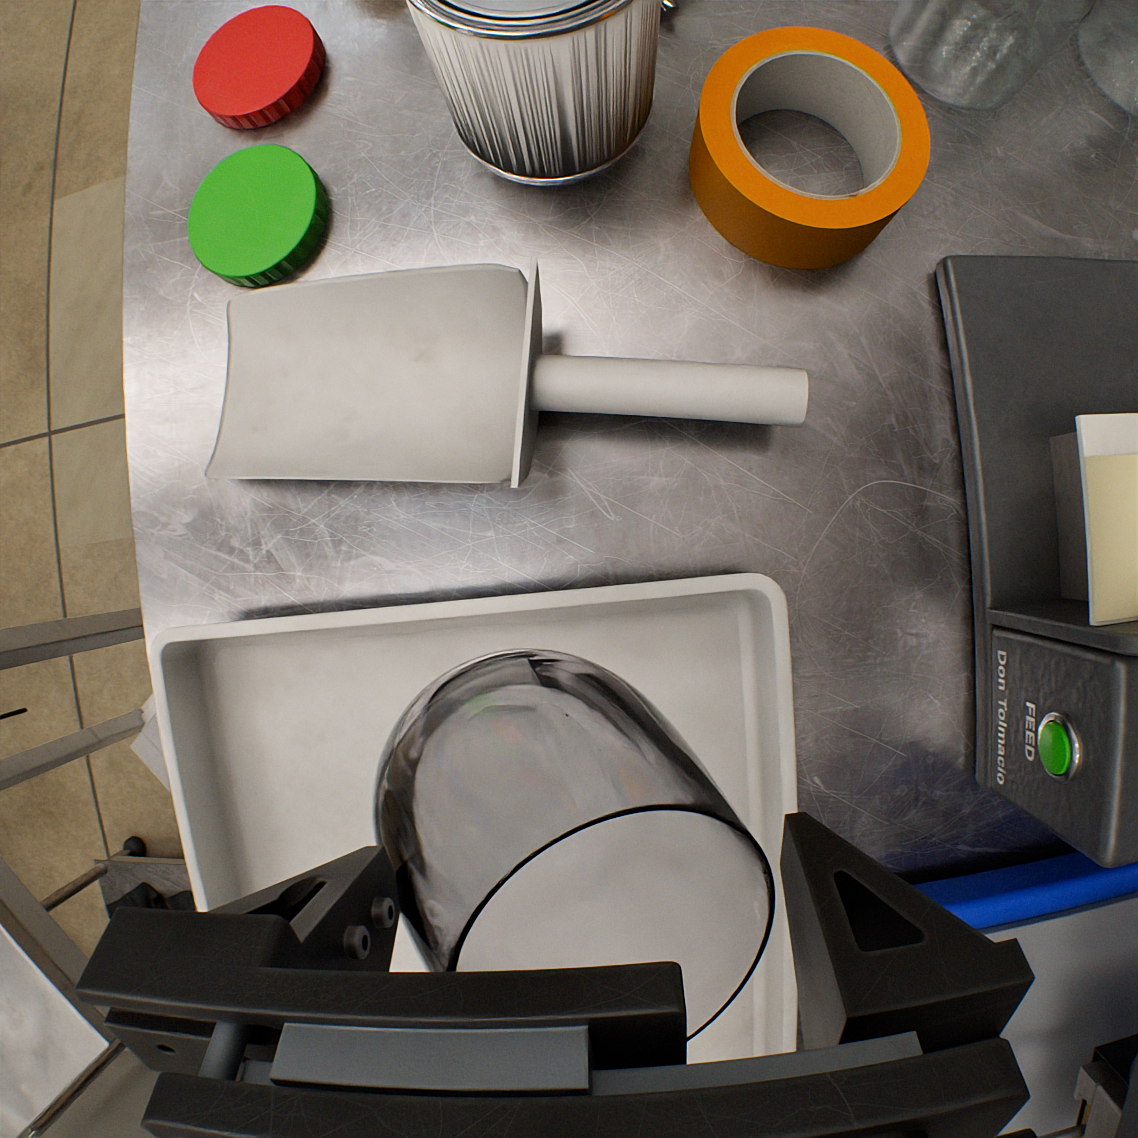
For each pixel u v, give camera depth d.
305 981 0.084
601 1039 0.080
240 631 0.322
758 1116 0.063
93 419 1.312
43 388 1.320
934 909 0.105
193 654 0.355
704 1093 0.066
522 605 0.310
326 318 0.336
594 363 0.293
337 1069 0.075
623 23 0.227
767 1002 0.344
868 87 0.276
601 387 0.292
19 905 0.420
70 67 1.272
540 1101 0.068
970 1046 0.064
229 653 0.363
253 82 0.329
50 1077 0.400
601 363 0.293
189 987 0.084
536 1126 0.065
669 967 0.081
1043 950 0.293
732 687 0.341
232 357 0.353
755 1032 0.351
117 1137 0.985
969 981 0.092
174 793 0.332
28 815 1.391
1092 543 0.225
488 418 0.342
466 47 0.232
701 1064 0.076
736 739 0.343
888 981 0.096
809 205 0.278
